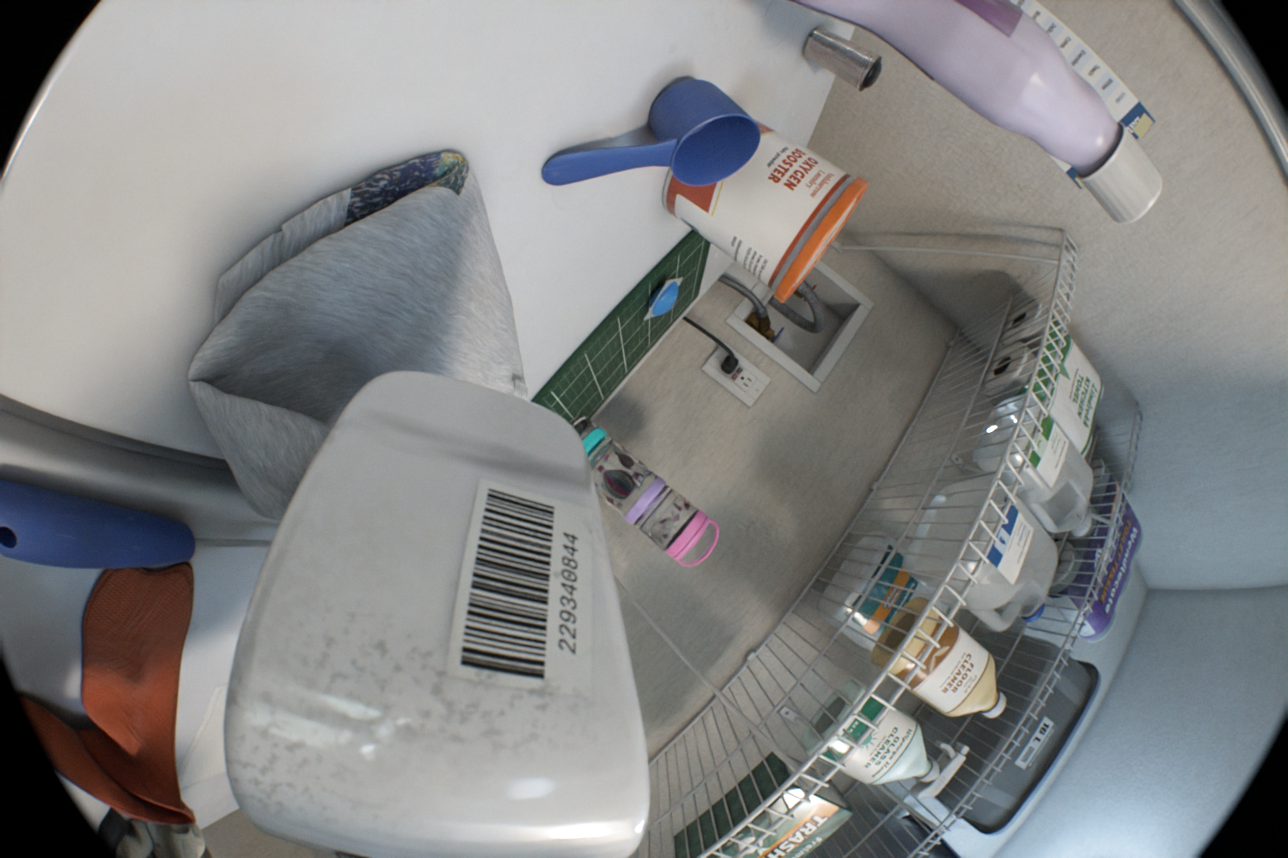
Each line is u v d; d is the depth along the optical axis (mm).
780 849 320
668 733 656
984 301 716
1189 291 280
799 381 797
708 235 330
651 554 727
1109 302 454
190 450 101
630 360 587
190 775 117
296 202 96
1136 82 166
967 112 443
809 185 265
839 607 579
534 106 156
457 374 154
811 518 744
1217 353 265
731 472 759
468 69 115
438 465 50
